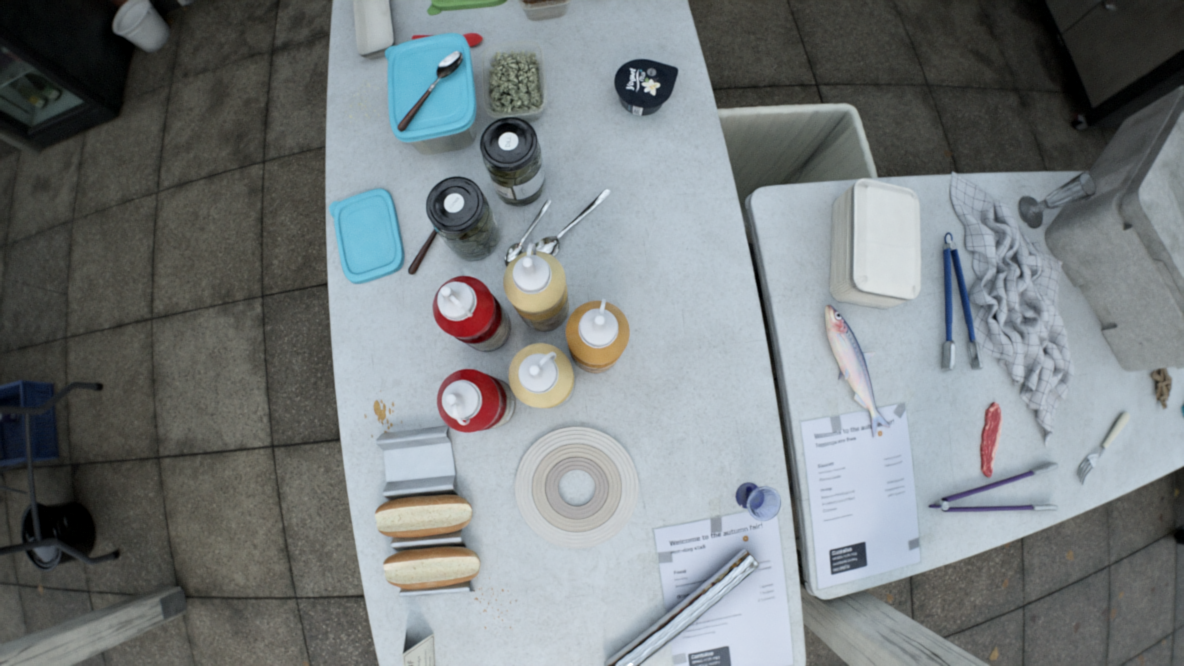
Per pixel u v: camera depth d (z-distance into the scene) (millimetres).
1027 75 1834
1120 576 1562
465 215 785
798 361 923
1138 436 906
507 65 940
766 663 853
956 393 917
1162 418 911
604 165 965
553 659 855
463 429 710
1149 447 902
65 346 1655
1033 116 1806
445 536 853
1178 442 903
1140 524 1589
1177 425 909
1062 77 1841
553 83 987
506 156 797
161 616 1370
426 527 833
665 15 1011
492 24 1005
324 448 1622
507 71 942
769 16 1833
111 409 1625
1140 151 793
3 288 1683
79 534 1468
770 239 950
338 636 1543
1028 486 894
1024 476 874
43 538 1348
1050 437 906
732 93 1785
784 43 1818
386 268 923
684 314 932
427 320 927
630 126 976
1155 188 699
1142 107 1513
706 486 895
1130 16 1332
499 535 882
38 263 1698
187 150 1754
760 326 930
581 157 967
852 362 891
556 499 882
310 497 1601
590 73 990
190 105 1780
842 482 895
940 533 883
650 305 933
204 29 1829
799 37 1823
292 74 1792
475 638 858
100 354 1651
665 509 890
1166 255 691
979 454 902
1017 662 1528
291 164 1743
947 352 907
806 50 1817
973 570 1578
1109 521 1593
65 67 1421
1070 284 948
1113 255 806
